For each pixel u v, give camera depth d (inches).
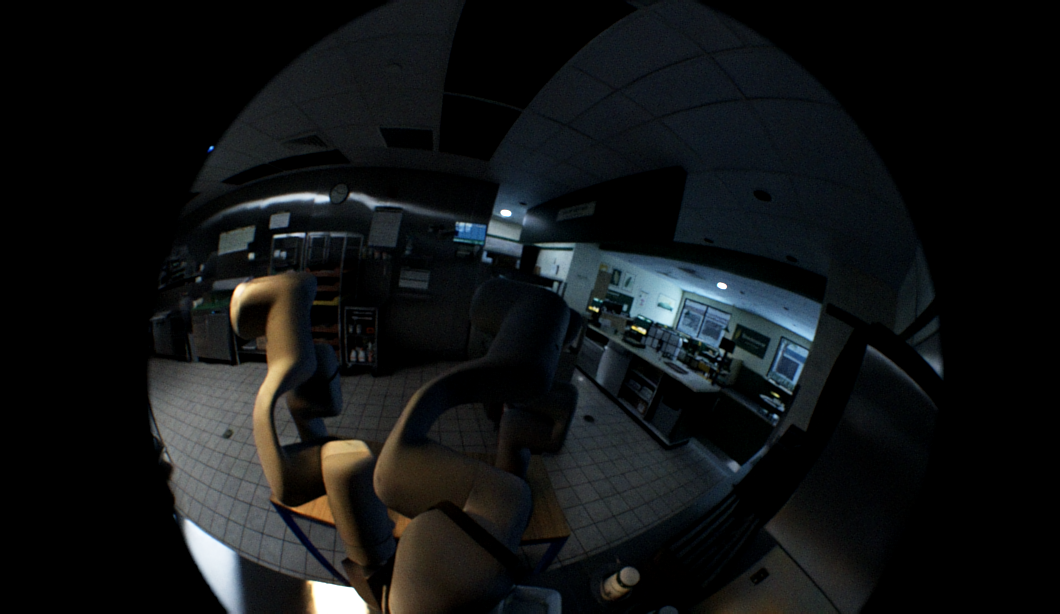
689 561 19.41
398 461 6.06
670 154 44.89
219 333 44.19
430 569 3.44
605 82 24.62
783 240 53.43
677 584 18.21
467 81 27.09
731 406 99.79
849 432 7.23
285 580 6.90
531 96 33.80
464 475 6.78
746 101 12.66
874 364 5.46
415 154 70.85
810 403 49.08
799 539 8.61
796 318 140.19
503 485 7.16
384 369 114.03
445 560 3.78
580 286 209.44
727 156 32.92
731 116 19.19
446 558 3.84
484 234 101.52
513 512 6.35
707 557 19.70
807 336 171.81
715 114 21.34
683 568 18.50
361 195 83.13
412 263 113.20
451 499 6.17
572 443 101.56
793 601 5.65
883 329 4.42
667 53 10.92
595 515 68.21
